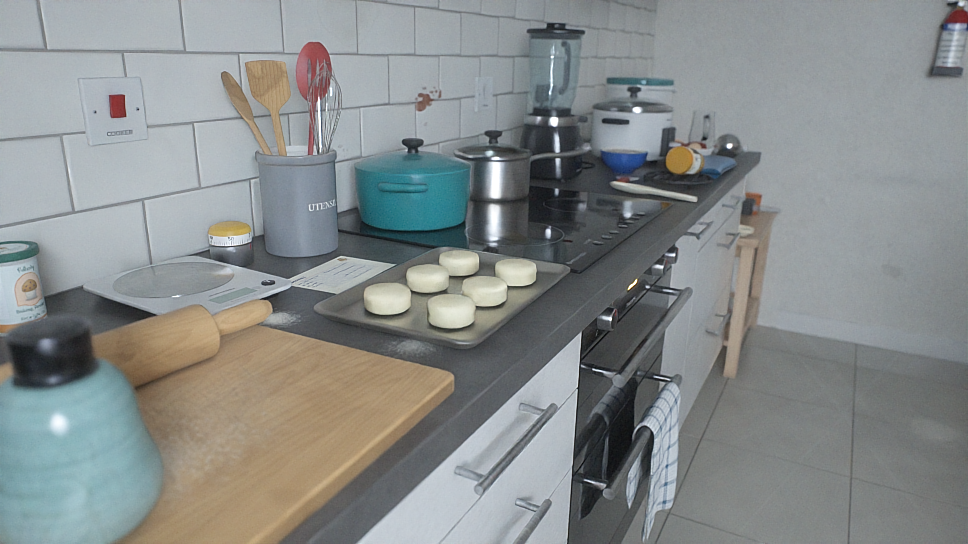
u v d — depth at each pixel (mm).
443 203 1220
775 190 3107
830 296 3116
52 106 853
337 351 708
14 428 378
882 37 2766
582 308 902
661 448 1423
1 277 747
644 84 2305
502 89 1914
